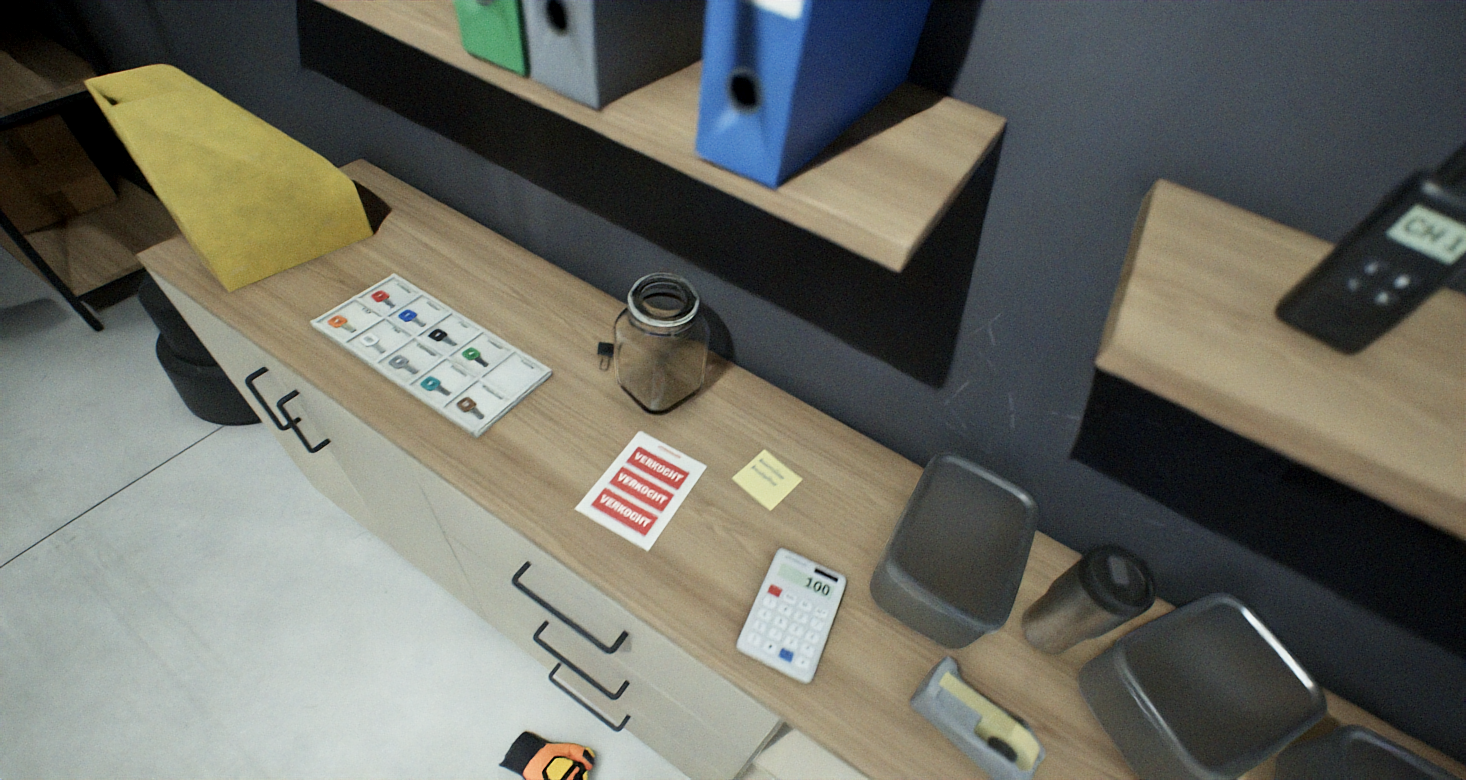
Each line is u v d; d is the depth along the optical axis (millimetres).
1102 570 705
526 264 1159
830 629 790
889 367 900
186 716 1380
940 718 709
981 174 663
